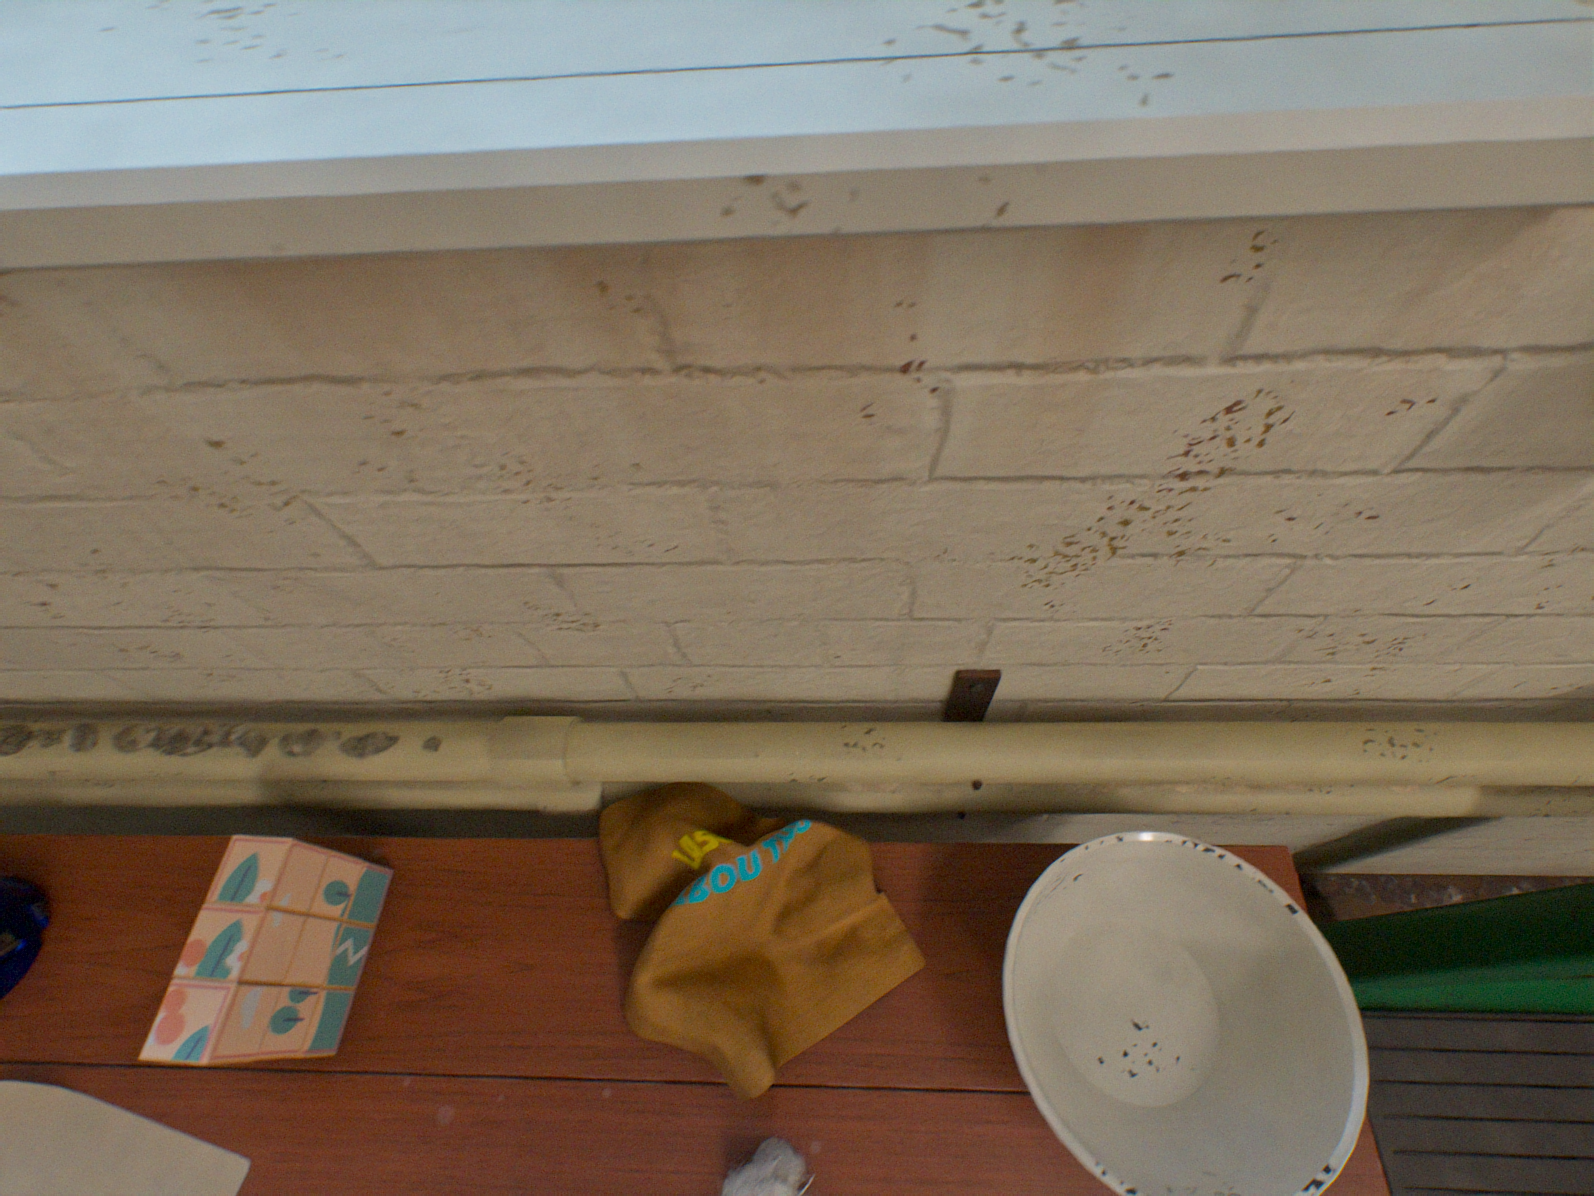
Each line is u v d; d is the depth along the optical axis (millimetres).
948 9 211
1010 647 529
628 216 198
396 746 600
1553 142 177
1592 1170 994
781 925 589
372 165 192
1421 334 282
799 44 206
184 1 243
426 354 301
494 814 1029
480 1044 576
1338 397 312
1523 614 471
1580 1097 1033
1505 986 1116
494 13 226
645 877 580
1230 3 203
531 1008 586
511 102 200
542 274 267
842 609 485
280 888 517
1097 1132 495
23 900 627
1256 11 200
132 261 214
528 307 280
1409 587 445
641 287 271
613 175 189
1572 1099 1032
